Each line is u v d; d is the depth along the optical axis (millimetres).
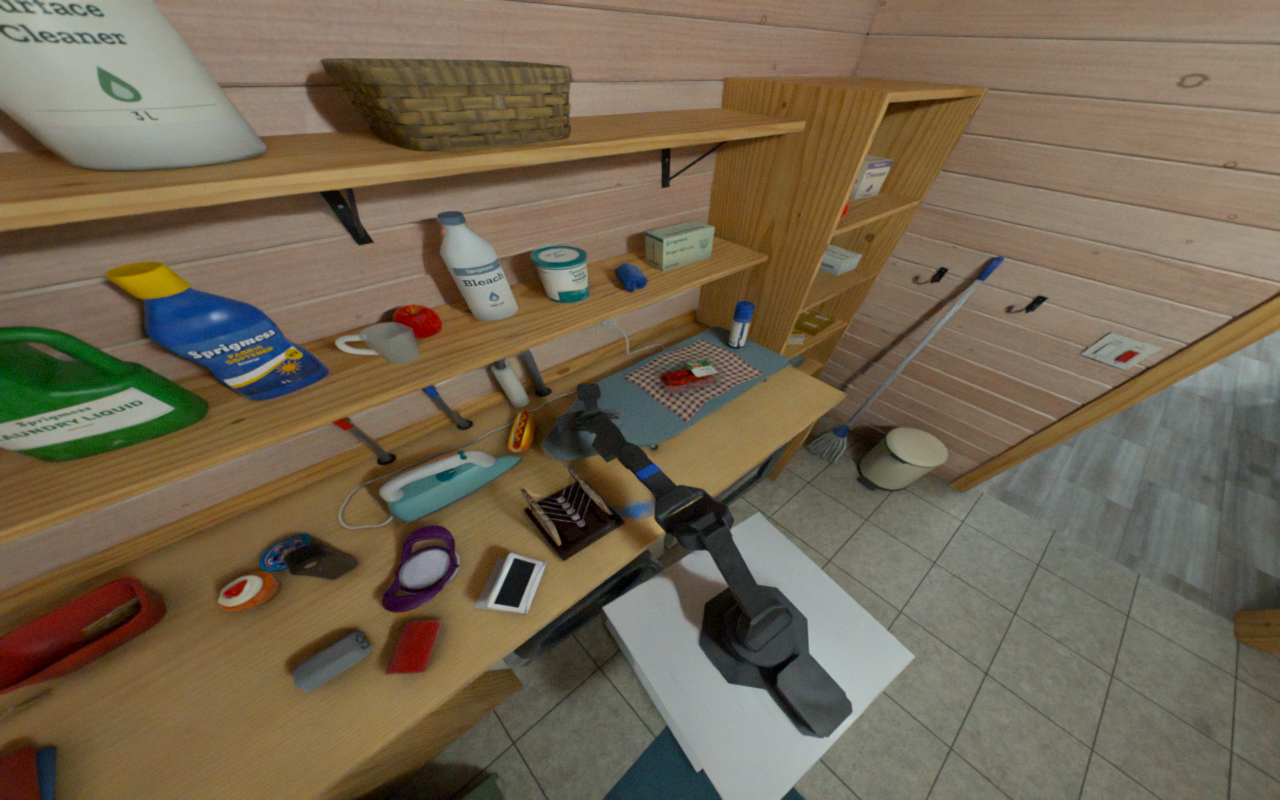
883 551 1688
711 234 1032
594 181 896
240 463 819
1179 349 1101
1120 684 1356
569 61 705
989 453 1715
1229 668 1405
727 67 915
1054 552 1713
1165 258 1014
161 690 643
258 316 550
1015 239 1195
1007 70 996
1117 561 1692
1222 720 1292
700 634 782
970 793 1142
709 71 893
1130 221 1014
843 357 1931
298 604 746
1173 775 1187
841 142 845
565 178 848
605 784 1129
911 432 1776
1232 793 1162
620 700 1274
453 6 567
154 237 535
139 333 589
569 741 1195
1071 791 1153
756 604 663
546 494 945
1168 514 1880
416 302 825
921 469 1694
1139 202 984
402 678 667
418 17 552
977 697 1314
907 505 1865
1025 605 1542
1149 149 923
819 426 2236
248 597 706
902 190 1266
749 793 618
